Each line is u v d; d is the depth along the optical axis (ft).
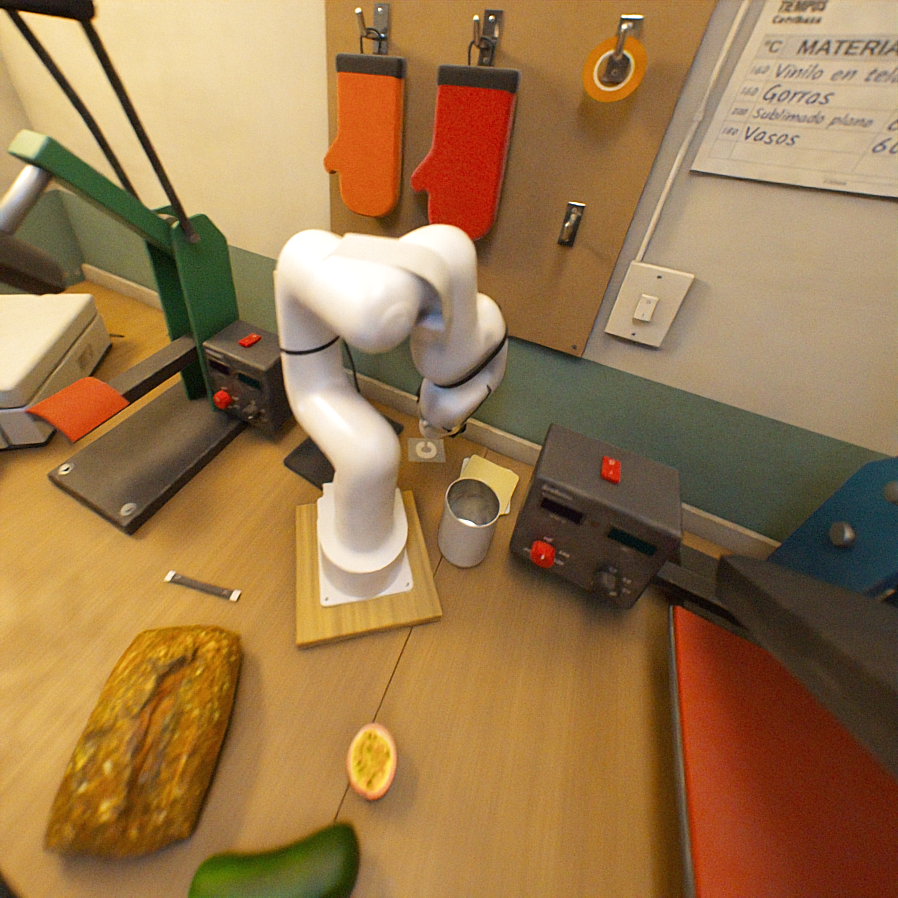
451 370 1.668
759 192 1.639
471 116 1.797
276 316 3.262
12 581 2.048
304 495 2.477
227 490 2.473
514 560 2.243
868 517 1.571
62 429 1.944
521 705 1.774
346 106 2.026
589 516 1.693
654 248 1.885
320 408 1.743
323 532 1.999
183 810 1.412
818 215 1.599
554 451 1.824
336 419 1.689
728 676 1.522
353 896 1.403
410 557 2.173
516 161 1.926
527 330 2.296
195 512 2.354
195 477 2.528
